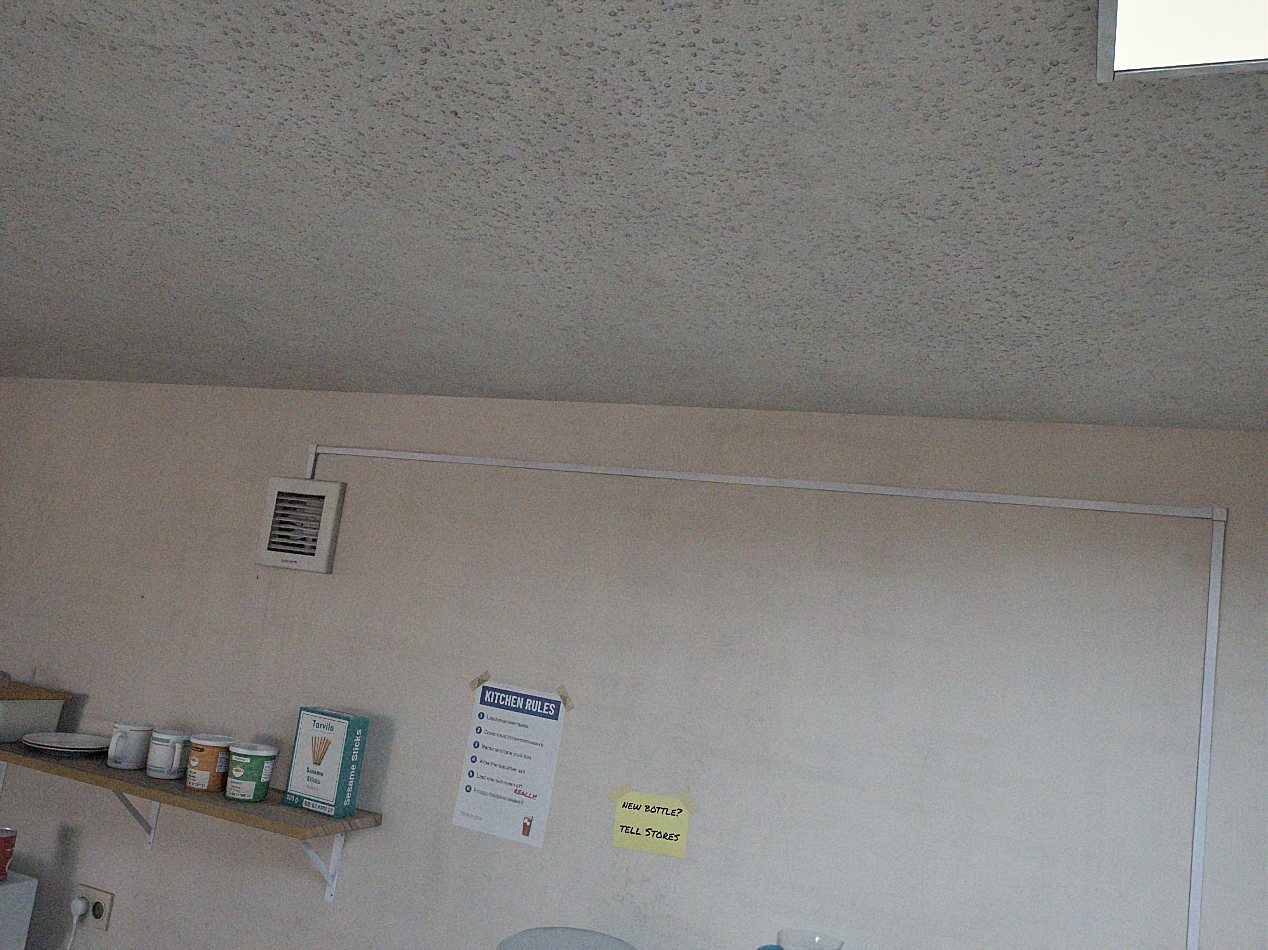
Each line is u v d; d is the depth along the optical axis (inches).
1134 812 66.05
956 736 70.88
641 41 32.21
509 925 80.96
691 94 34.95
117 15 34.95
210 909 92.05
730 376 71.50
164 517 102.31
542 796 81.74
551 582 84.75
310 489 94.75
